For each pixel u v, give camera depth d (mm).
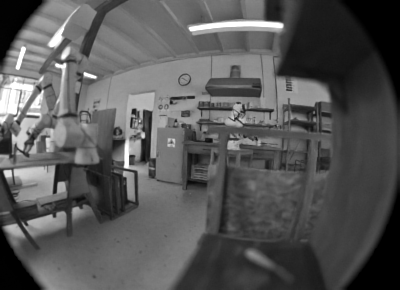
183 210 1806
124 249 929
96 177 1344
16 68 1563
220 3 1525
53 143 1156
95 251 797
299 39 243
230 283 287
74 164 963
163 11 1746
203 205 1994
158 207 1825
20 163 508
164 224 1429
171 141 2856
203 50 3048
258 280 282
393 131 98
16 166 438
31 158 689
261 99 2591
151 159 3189
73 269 518
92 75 3506
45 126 787
